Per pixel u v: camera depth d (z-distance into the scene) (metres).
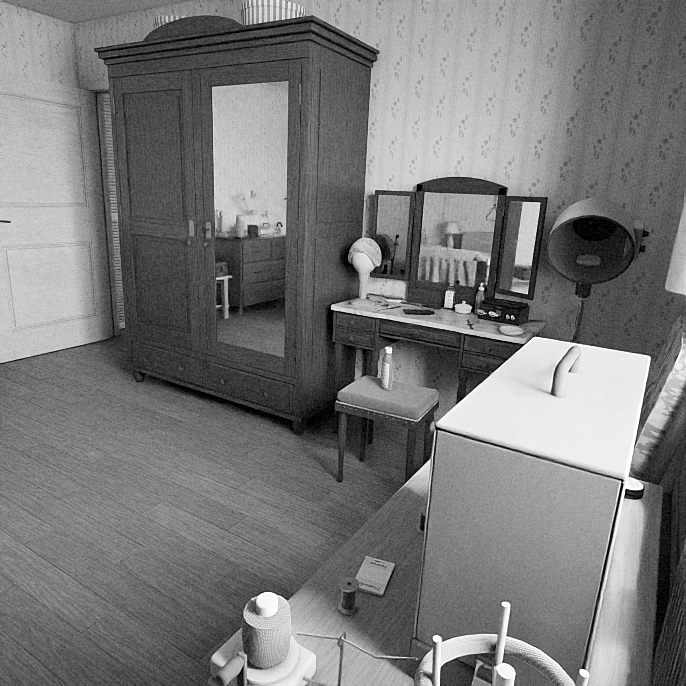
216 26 2.616
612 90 2.347
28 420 3.000
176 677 1.477
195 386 3.297
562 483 0.520
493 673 0.524
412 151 2.883
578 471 0.509
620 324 2.523
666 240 2.357
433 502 0.602
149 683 1.456
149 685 1.450
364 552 0.900
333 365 3.115
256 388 3.035
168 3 3.522
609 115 2.372
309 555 2.001
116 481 2.432
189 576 1.862
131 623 1.651
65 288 4.199
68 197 4.090
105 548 1.983
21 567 1.865
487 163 2.690
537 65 2.481
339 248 2.934
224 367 3.142
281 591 1.814
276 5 2.635
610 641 0.741
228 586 1.825
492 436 0.553
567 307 2.632
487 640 0.537
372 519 0.993
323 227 2.771
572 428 0.582
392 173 2.970
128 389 3.526
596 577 0.521
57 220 4.045
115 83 3.129
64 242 4.124
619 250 2.201
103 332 4.555
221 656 0.650
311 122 2.527
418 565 0.875
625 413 0.632
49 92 3.830
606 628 0.764
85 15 3.865
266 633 0.609
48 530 2.069
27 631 1.603
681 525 2.057
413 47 2.765
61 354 4.163
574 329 2.378
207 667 1.513
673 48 2.204
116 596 1.756
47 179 3.931
